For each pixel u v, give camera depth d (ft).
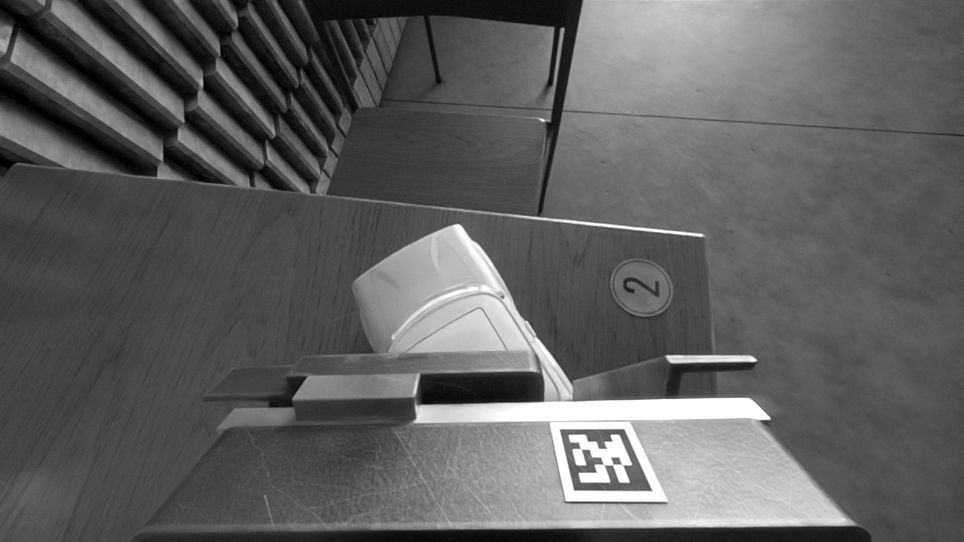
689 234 0.805
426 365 0.237
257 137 2.553
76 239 0.943
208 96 2.096
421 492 0.169
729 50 4.092
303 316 0.811
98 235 0.942
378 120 2.242
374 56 3.950
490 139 2.114
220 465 0.187
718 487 0.165
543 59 4.287
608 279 0.781
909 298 2.960
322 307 0.815
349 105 2.334
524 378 0.229
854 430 2.659
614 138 3.788
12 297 0.895
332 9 1.844
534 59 4.300
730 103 3.824
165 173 1.868
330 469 0.182
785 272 3.124
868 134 3.547
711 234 3.309
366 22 3.823
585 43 4.324
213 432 0.735
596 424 0.202
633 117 3.865
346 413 0.214
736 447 0.185
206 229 0.920
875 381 2.763
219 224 0.922
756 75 3.930
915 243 3.120
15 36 1.310
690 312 0.741
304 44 2.941
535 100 4.068
